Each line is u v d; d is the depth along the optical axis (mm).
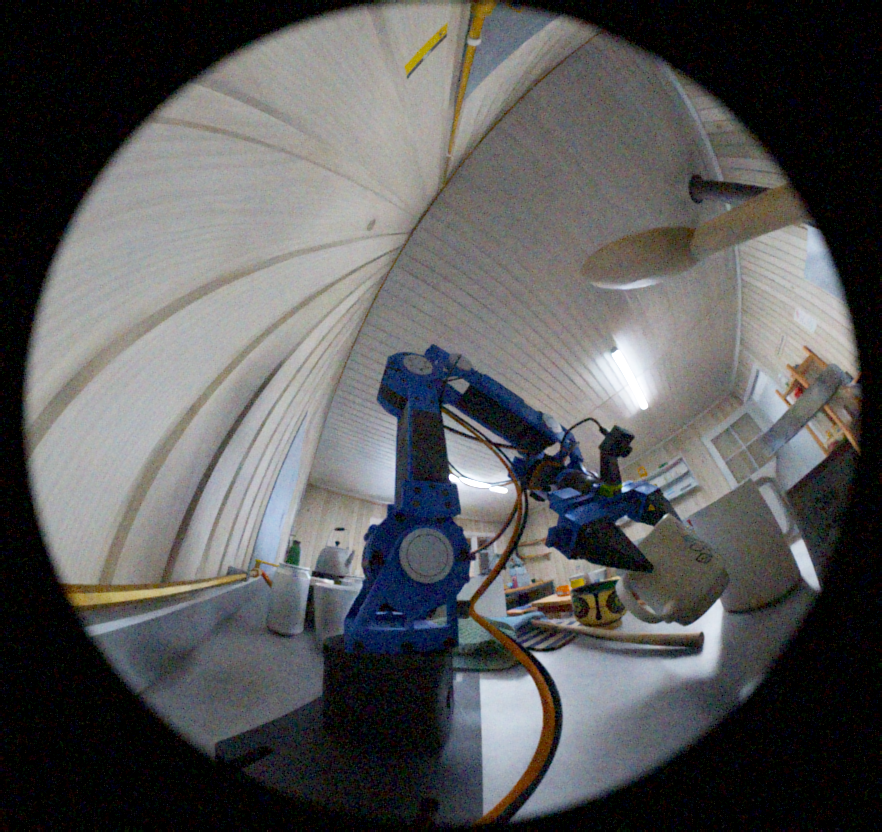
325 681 64
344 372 1575
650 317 1181
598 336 1357
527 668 59
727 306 920
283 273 145
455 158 472
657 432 2412
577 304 1197
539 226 861
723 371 1486
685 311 1076
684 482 2084
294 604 227
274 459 407
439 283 1129
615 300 1139
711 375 1554
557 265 1017
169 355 61
